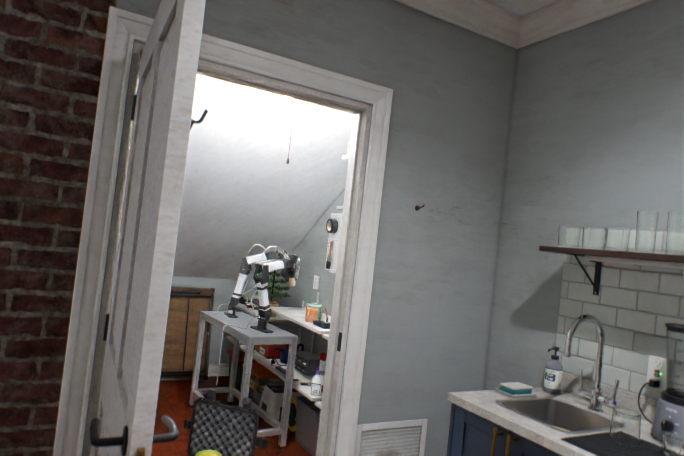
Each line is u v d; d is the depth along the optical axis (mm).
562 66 2394
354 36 2186
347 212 2251
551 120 2414
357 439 2234
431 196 2406
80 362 1700
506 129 2630
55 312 1674
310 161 3734
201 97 3040
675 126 1918
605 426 1832
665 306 1869
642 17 2079
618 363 1996
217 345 5075
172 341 4785
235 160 3581
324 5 2114
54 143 1661
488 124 2569
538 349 2335
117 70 1733
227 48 1911
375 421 2284
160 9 1354
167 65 1122
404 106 2319
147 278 970
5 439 1615
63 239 1679
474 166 2531
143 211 1219
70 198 1685
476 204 2543
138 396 928
